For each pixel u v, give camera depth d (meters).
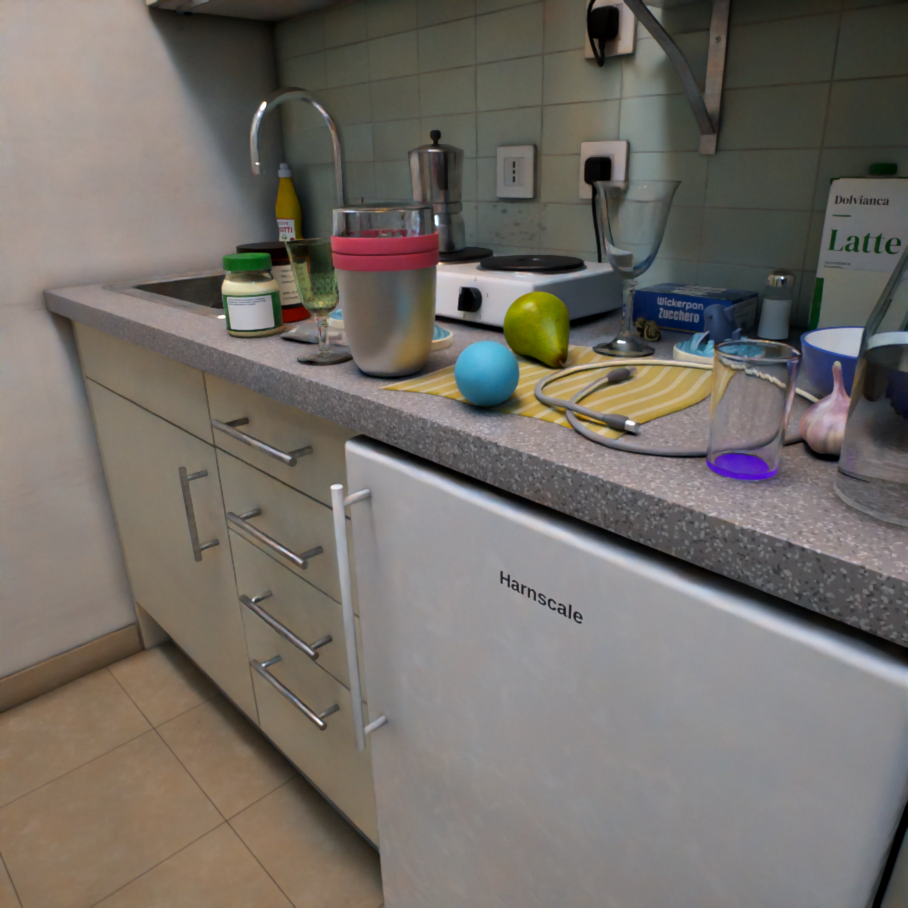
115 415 1.419
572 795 0.628
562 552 0.554
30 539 1.526
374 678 0.839
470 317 0.974
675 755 0.526
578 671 0.578
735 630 0.458
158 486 1.345
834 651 0.414
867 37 0.799
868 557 0.395
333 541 0.901
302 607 1.024
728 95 0.928
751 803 0.487
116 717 1.551
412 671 0.770
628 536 0.501
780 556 0.421
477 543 0.627
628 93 1.029
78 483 1.566
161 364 1.162
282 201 1.651
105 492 1.614
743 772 0.485
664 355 0.822
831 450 0.516
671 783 0.537
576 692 0.587
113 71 1.400
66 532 1.576
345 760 1.066
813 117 0.863
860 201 0.754
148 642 1.768
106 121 1.416
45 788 1.369
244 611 1.197
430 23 1.260
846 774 0.428
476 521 0.620
